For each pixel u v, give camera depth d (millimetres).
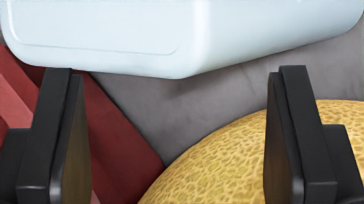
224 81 329
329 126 152
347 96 296
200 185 207
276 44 242
